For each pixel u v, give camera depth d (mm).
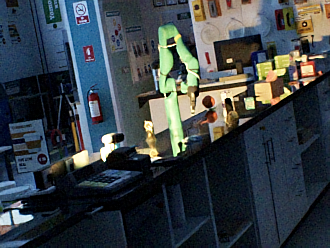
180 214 4288
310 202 6487
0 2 15040
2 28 15008
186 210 4487
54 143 12702
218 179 5134
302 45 9298
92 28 10358
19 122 6253
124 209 3551
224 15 9619
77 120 7452
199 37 9800
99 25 10306
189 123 5521
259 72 7329
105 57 10362
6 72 14982
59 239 3533
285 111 5976
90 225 3455
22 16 15667
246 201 5087
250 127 5162
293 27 9209
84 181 3597
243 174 5059
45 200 3603
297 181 6088
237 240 5165
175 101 5305
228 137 4689
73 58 10552
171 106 5301
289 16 9197
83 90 10592
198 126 5282
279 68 7296
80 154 4193
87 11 10335
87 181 3596
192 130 5142
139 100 11051
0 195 5707
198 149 4346
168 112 5318
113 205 3390
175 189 4266
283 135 5860
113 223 3407
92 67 10470
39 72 15873
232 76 8006
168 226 3896
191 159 4132
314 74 7117
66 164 4038
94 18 10318
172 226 4290
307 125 6988
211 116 5688
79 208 3356
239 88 7991
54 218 3250
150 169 3999
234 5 9482
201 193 4430
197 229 4247
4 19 15101
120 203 3374
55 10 15446
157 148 4643
